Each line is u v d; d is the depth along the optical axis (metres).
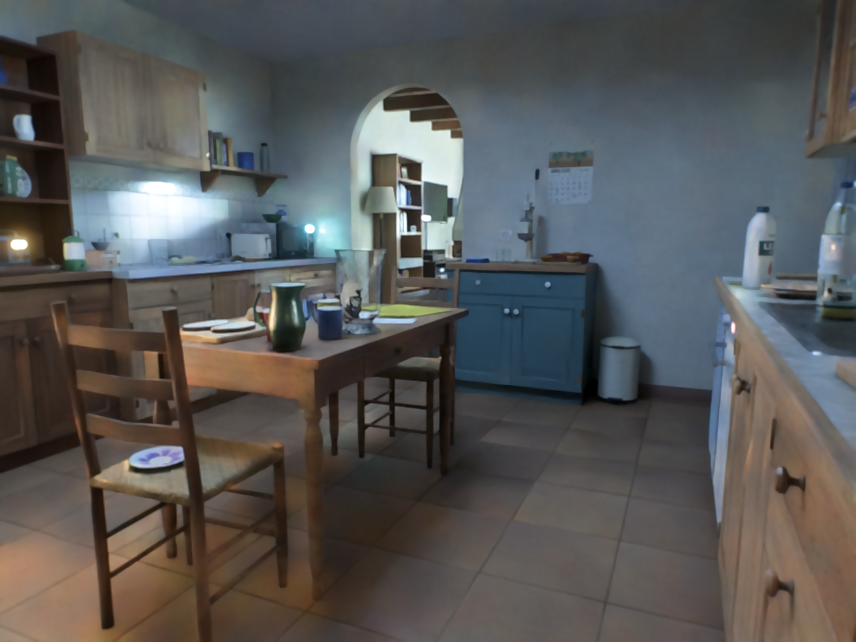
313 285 4.627
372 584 1.878
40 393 2.818
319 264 4.685
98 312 3.071
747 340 1.212
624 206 3.971
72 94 3.120
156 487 1.523
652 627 1.676
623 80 3.865
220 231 4.487
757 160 3.631
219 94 4.412
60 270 3.080
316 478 1.724
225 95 4.469
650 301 3.990
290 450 3.038
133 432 1.479
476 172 4.341
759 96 3.580
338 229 4.869
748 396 1.354
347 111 4.685
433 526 2.252
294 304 1.695
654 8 3.706
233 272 3.798
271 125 4.977
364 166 6.433
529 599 1.803
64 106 3.156
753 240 2.096
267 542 2.132
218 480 1.565
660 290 3.956
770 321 1.329
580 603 1.784
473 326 4.002
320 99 4.765
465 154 4.355
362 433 2.913
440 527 2.244
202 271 3.519
